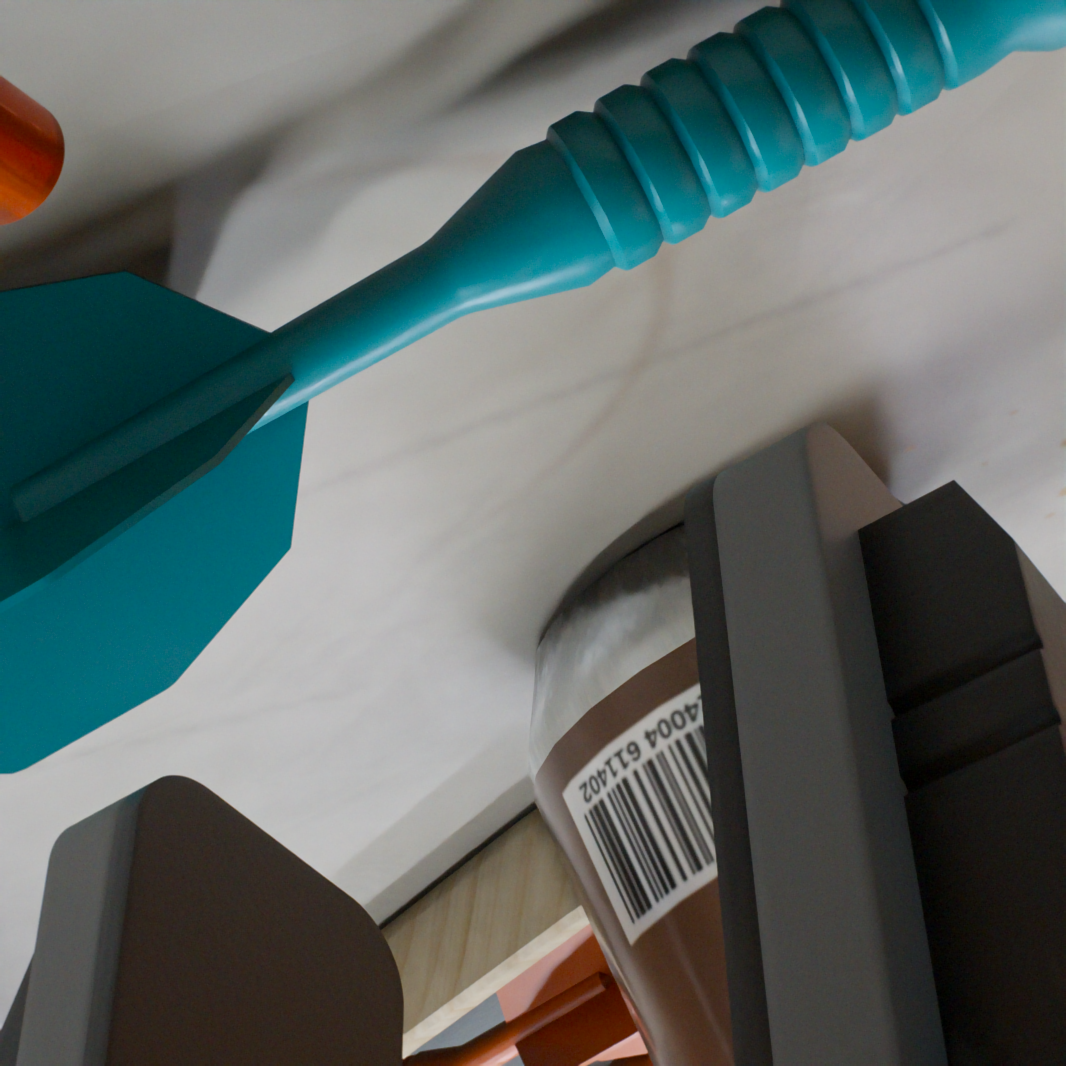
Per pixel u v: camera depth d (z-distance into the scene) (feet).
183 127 0.462
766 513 0.326
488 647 0.770
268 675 0.716
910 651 0.310
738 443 0.710
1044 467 0.843
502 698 0.817
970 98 0.583
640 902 0.710
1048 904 0.270
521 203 0.477
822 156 0.486
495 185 0.482
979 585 0.309
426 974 0.969
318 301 0.540
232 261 0.511
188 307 0.482
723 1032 0.683
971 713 0.296
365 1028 0.408
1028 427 0.801
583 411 0.647
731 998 0.275
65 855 0.388
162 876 0.379
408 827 0.898
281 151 0.483
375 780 0.837
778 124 0.475
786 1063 0.263
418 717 0.800
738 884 0.286
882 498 0.350
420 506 0.657
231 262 0.511
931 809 0.291
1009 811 0.282
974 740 0.293
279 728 0.756
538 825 0.928
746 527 0.327
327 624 0.701
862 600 0.318
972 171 0.618
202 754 0.749
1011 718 0.291
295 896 0.409
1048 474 0.852
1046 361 0.756
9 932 0.819
